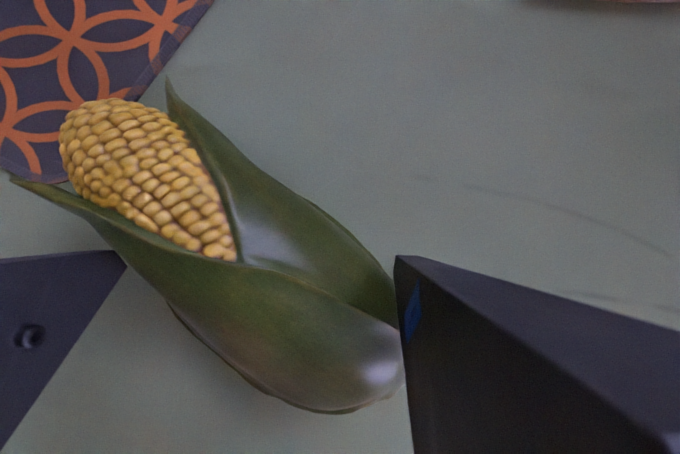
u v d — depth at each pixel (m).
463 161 0.155
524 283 0.158
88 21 0.145
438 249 0.156
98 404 0.155
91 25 0.145
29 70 0.145
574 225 0.158
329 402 0.105
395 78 0.152
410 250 0.156
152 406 0.156
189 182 0.098
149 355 0.155
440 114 0.154
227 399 0.157
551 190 0.157
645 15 0.154
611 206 0.158
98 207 0.100
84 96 0.146
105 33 0.145
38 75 0.145
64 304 0.096
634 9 0.154
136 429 0.156
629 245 0.159
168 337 0.155
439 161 0.155
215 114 0.151
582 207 0.157
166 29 0.146
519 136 0.155
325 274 0.100
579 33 0.154
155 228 0.095
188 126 0.107
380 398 0.119
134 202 0.096
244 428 0.158
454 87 0.153
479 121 0.154
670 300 0.160
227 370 0.156
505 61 0.153
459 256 0.157
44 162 0.147
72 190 0.151
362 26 0.151
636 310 0.160
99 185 0.099
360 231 0.155
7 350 0.080
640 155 0.157
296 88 0.151
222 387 0.156
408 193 0.155
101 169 0.098
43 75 0.145
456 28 0.152
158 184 0.096
